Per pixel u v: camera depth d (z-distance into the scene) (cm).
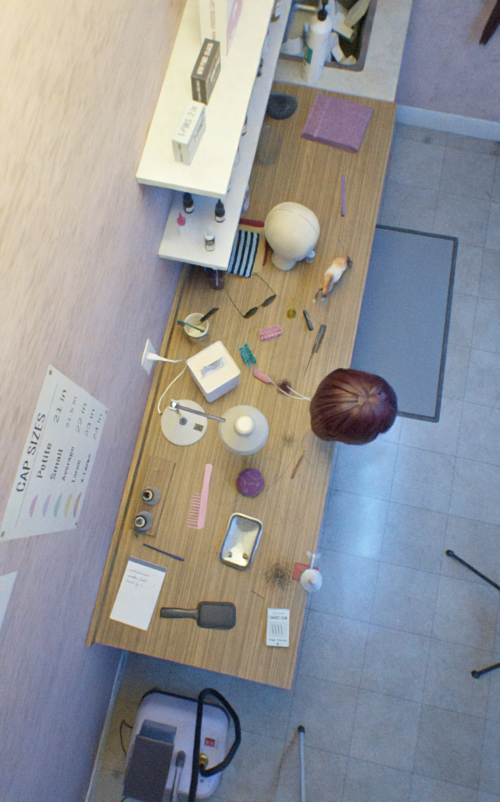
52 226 72.1
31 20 56.5
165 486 161.3
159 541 159.9
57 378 85.8
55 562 106.1
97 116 79.0
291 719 229.5
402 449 253.0
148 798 183.4
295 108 188.8
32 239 67.3
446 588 240.0
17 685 98.9
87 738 186.6
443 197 280.0
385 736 227.9
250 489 157.4
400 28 196.8
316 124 185.1
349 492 249.1
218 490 162.9
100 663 180.4
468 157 284.7
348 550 243.8
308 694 231.5
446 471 250.8
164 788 184.0
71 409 95.7
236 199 138.7
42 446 85.6
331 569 242.1
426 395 257.5
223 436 128.8
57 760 146.3
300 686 232.2
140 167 103.6
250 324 173.7
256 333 173.1
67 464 100.0
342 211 180.0
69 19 64.5
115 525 155.1
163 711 205.0
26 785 120.1
